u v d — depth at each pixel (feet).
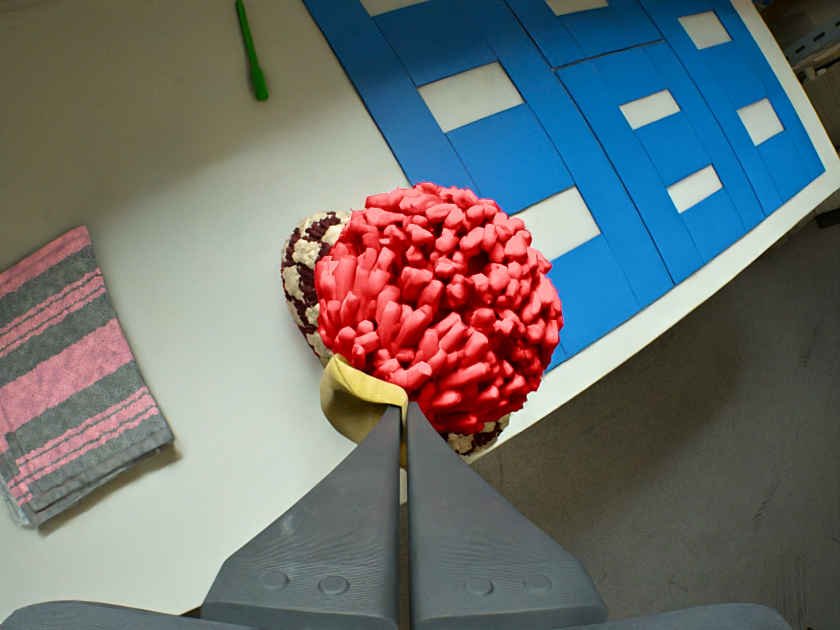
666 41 1.924
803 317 5.450
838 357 5.564
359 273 0.610
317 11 1.595
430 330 0.593
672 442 4.809
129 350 1.309
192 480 1.380
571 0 1.845
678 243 1.777
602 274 1.691
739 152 1.923
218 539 1.374
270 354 1.468
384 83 1.611
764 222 1.928
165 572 1.324
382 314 0.594
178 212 1.453
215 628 0.169
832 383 5.488
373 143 1.597
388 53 1.627
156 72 1.477
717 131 1.906
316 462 1.460
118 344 1.290
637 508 4.656
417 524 0.290
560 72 1.758
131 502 1.331
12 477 1.197
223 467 1.404
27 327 1.246
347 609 0.203
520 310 0.631
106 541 1.296
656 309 1.742
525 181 1.670
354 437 0.650
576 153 1.725
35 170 1.360
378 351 0.617
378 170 1.591
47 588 1.232
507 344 0.654
